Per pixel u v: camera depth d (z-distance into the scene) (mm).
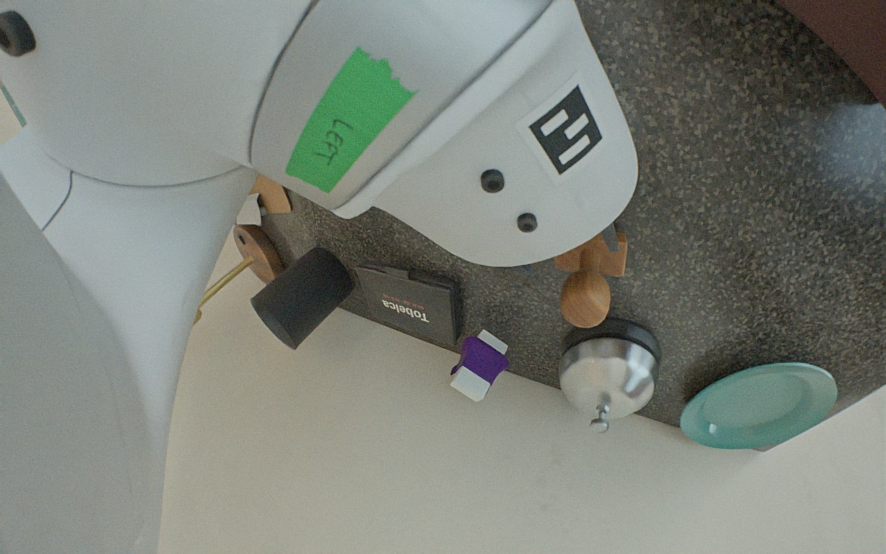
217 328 390
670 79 58
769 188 54
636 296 139
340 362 309
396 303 256
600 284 96
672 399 167
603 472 178
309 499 193
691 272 106
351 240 254
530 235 60
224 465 214
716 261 93
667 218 100
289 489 199
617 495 160
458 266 207
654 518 134
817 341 61
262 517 176
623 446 189
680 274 112
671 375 155
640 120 78
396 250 231
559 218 54
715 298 103
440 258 212
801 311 64
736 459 136
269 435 243
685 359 140
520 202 52
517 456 207
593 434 206
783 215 54
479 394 207
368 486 202
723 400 128
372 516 182
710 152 66
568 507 165
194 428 247
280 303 238
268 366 315
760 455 125
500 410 243
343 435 241
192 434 240
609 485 168
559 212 53
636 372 134
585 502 164
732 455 140
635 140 86
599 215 54
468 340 231
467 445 222
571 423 219
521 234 61
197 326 405
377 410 259
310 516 181
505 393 255
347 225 242
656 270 121
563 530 152
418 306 241
